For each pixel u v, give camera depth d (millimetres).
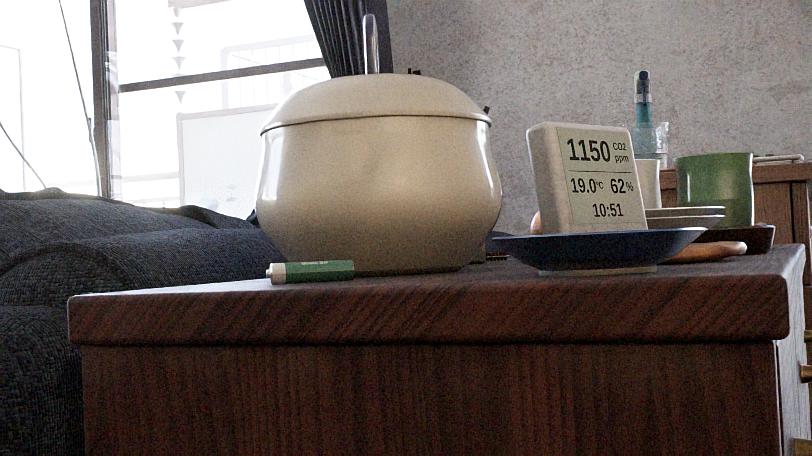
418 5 2382
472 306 389
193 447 450
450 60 2349
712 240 679
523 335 381
